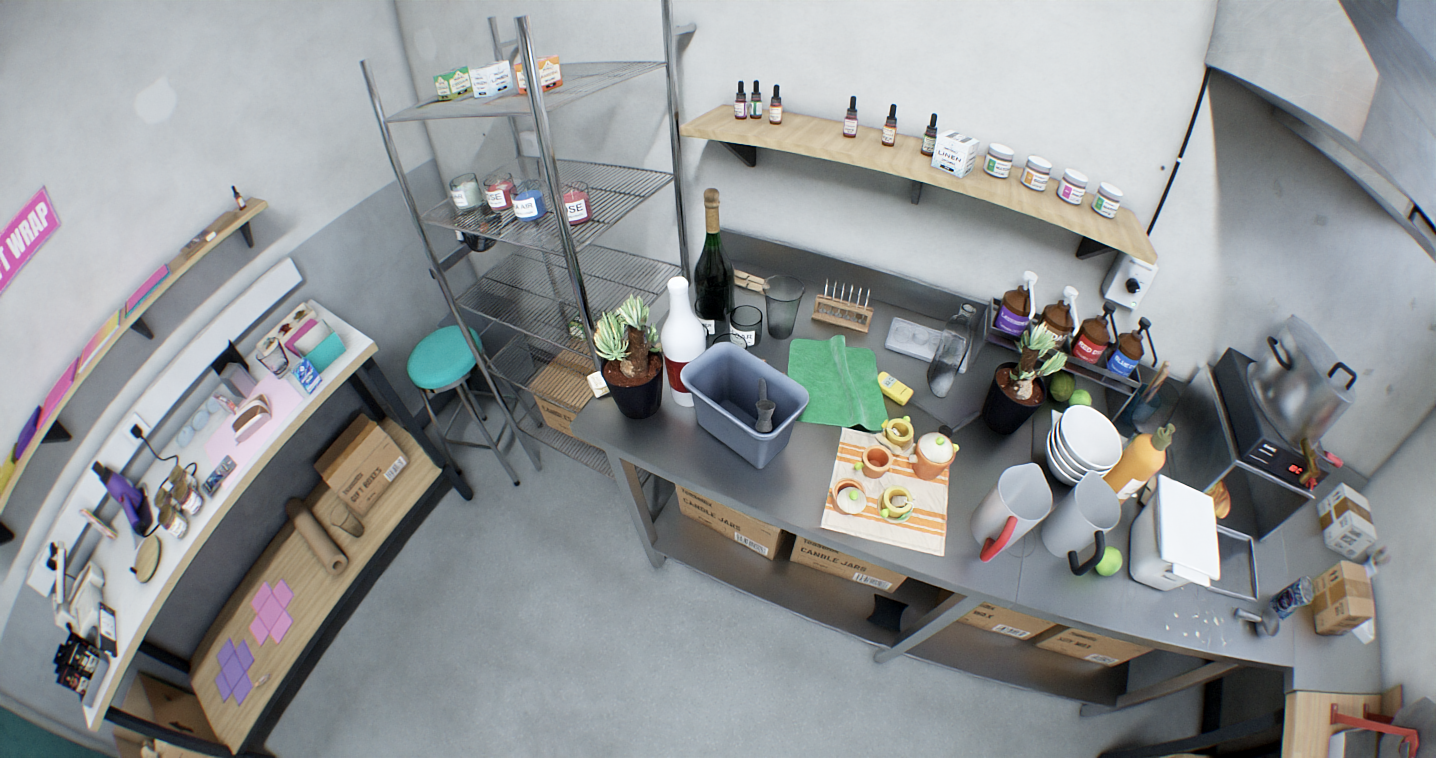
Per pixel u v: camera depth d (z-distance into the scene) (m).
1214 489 0.666
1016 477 0.703
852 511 0.726
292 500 1.331
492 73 0.766
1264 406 0.530
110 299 0.569
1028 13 0.582
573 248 0.832
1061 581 0.646
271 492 1.286
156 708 0.512
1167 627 0.535
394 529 1.407
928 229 0.999
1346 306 0.423
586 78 0.813
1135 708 1.005
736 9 0.835
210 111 0.715
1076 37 0.562
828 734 1.172
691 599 1.513
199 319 0.906
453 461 1.795
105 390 0.587
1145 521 0.634
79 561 0.433
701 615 1.473
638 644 1.400
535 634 1.406
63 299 0.396
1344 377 0.366
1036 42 0.612
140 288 0.646
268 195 1.030
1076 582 0.640
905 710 1.199
